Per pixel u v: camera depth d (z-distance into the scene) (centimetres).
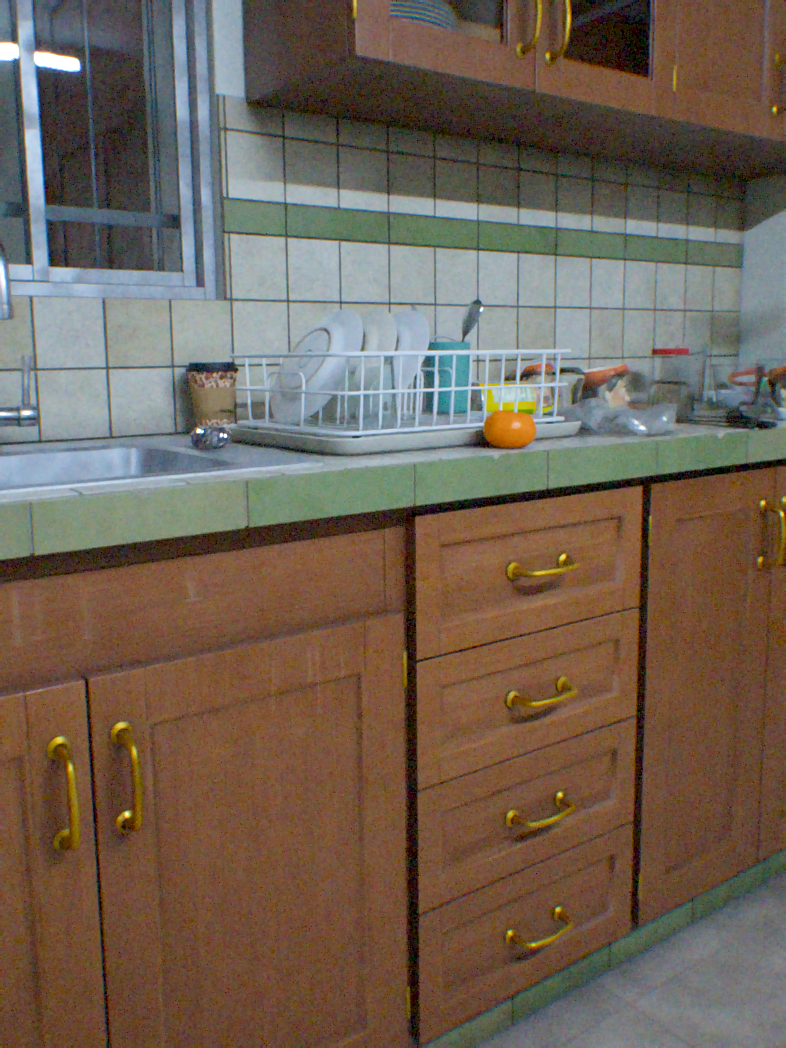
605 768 141.9
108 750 95.6
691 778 154.5
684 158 207.2
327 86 147.8
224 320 159.4
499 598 125.7
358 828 116.3
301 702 109.2
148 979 101.0
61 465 132.1
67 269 149.6
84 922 96.1
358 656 112.5
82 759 94.1
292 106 159.4
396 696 116.5
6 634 90.6
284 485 101.3
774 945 164.8
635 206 214.7
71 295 147.6
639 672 145.5
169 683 98.6
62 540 88.2
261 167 160.2
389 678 115.5
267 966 109.9
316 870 112.5
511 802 130.9
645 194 216.1
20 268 143.6
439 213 182.9
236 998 107.9
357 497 107.0
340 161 169.0
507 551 125.2
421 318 143.6
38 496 87.8
